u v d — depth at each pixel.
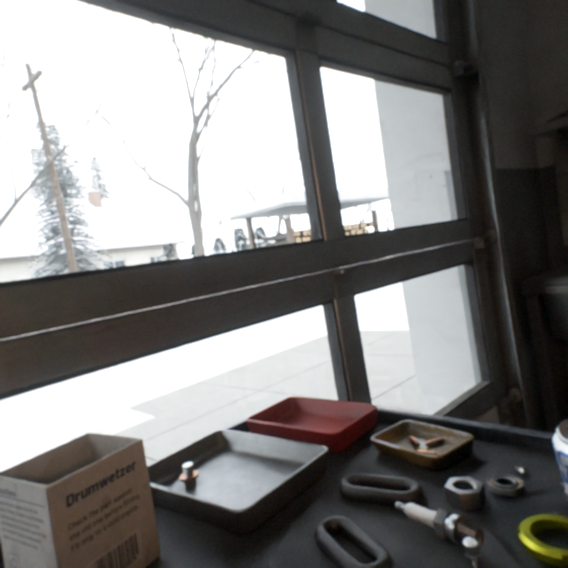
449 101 1.510
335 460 0.597
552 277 1.870
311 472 0.539
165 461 0.626
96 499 0.419
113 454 0.435
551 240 2.150
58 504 0.394
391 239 1.216
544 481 0.488
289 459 0.604
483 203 1.600
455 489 0.461
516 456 0.544
